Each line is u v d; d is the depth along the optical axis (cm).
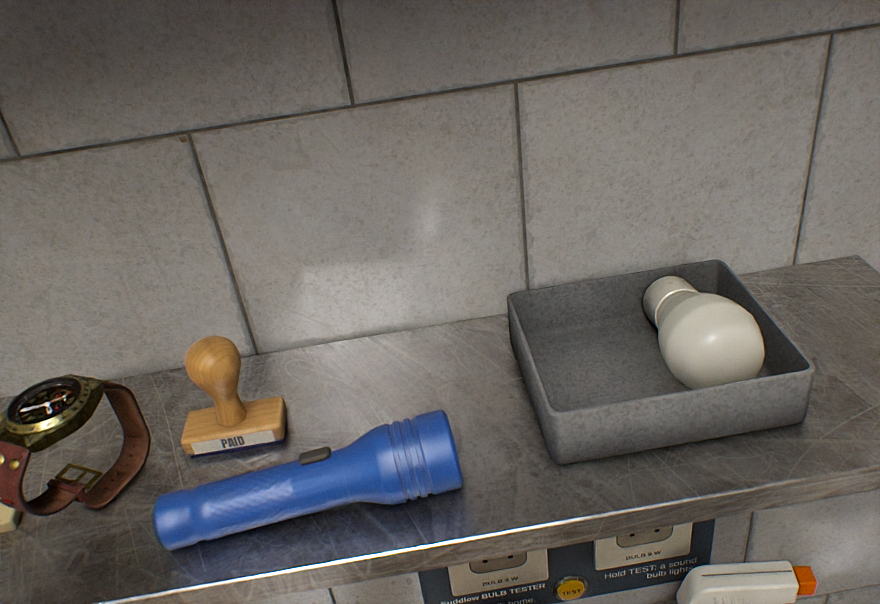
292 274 53.1
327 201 50.4
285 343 56.1
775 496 41.2
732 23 47.3
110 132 46.2
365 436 41.6
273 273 52.8
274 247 51.8
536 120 49.1
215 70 45.0
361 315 55.6
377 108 47.4
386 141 48.7
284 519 41.3
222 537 42.0
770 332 46.1
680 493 40.9
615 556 64.7
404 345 54.7
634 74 48.3
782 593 57.1
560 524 40.3
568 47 46.9
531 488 42.4
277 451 47.1
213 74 45.1
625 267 56.2
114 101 45.3
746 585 57.2
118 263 51.0
